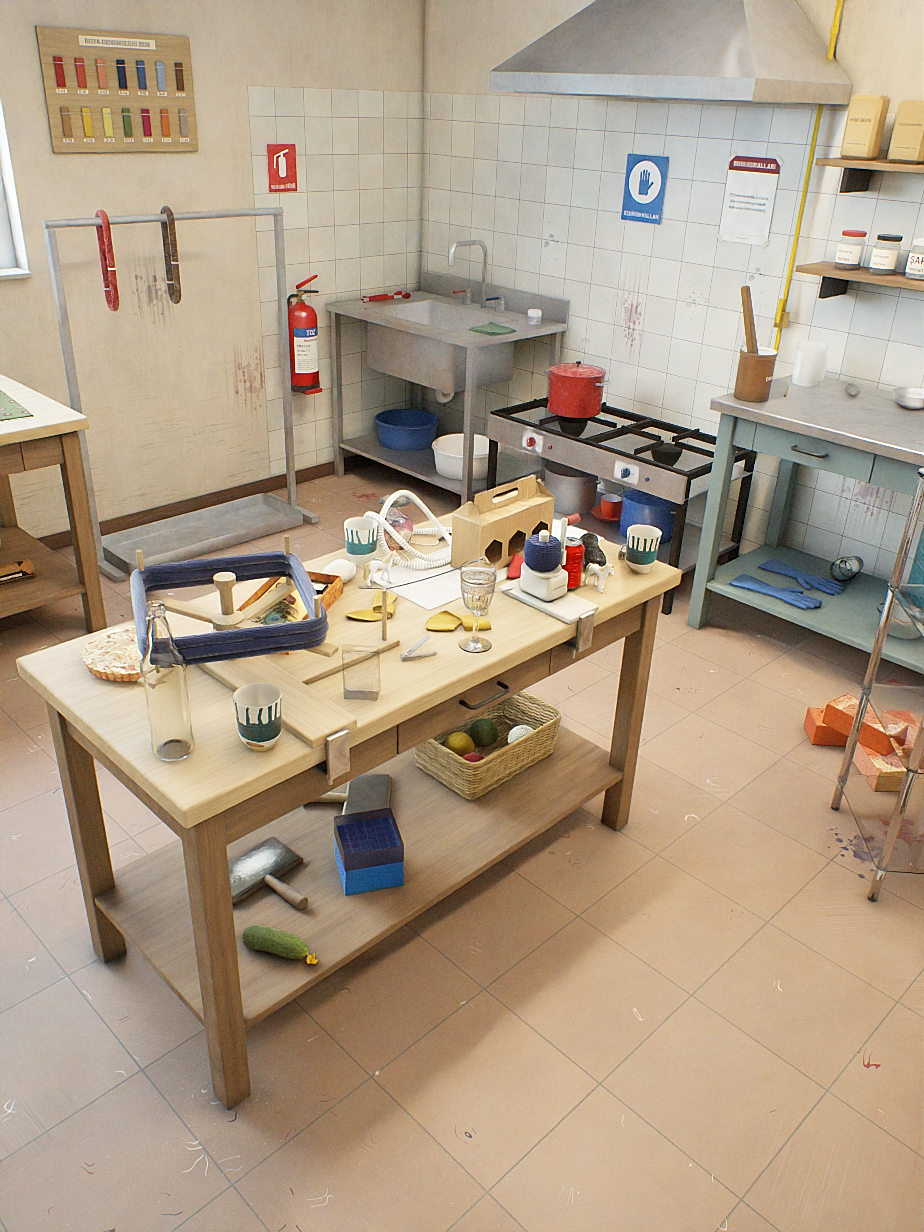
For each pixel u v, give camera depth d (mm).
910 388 3416
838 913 2478
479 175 4598
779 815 2810
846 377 3660
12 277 3667
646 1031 2144
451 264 4506
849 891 2549
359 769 1865
